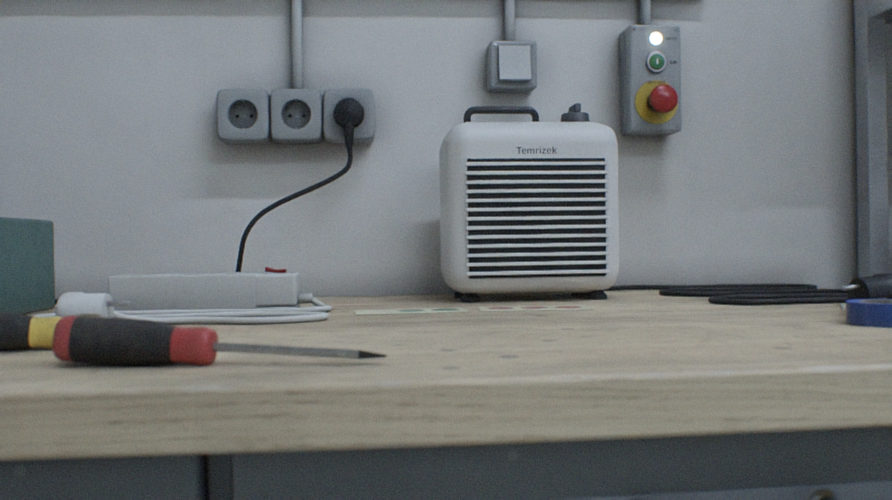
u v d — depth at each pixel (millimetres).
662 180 1176
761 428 463
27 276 901
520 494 507
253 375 468
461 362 507
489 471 505
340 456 497
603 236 980
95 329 501
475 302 983
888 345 548
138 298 887
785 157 1193
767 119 1189
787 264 1195
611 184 987
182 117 1112
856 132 1202
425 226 1145
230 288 896
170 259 1113
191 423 433
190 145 1114
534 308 869
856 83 1178
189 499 489
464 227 970
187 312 850
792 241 1195
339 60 1131
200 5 1113
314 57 1128
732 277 1187
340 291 1135
